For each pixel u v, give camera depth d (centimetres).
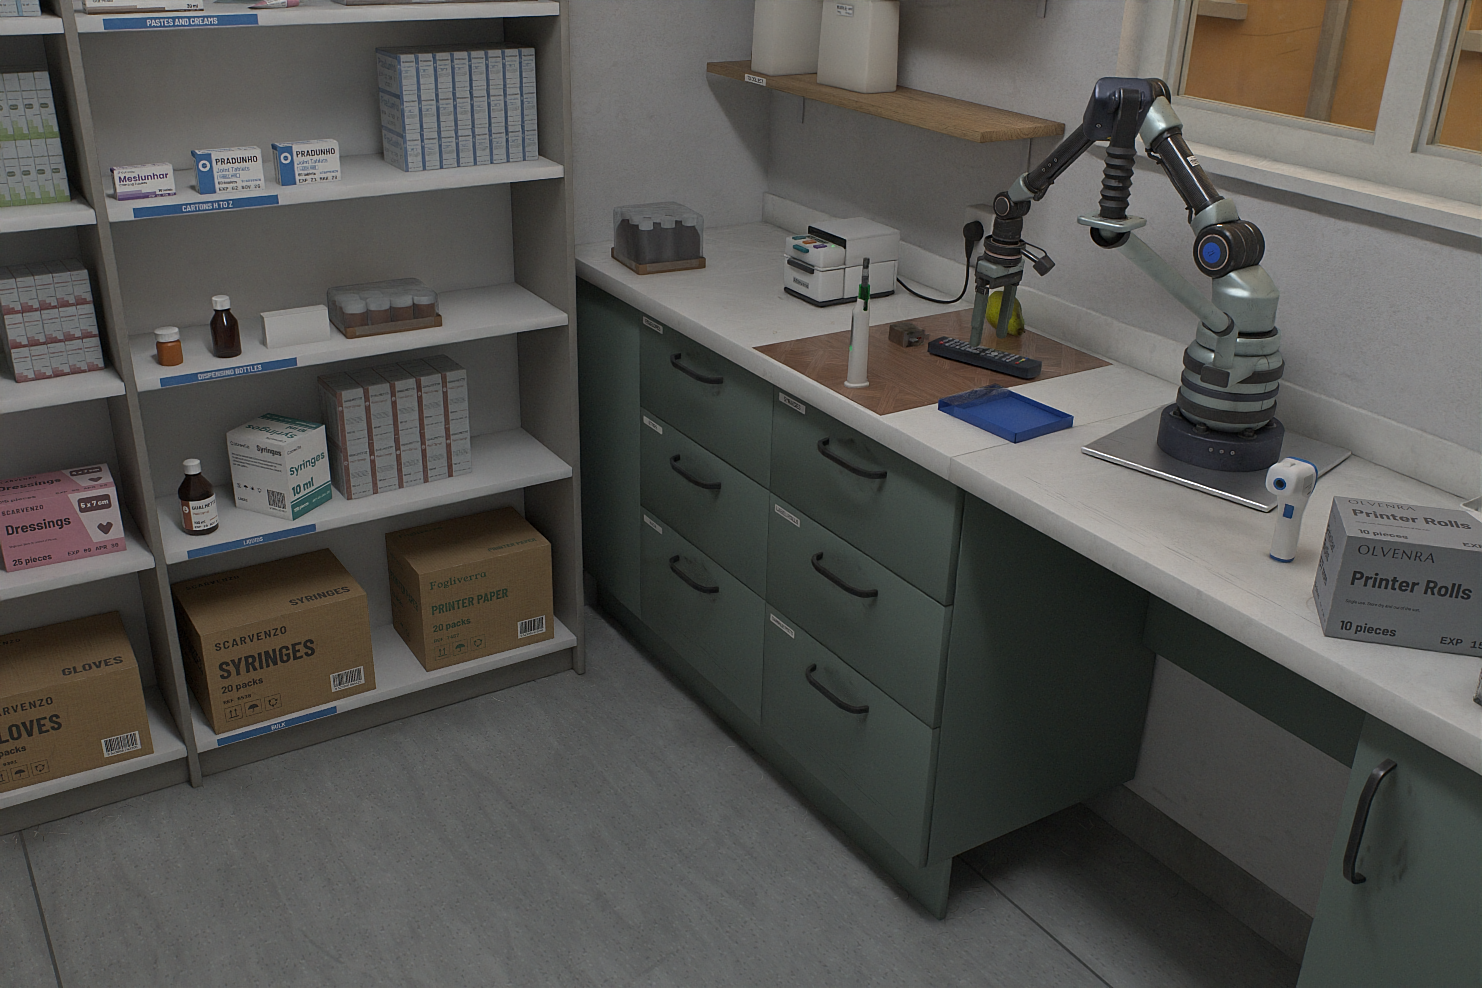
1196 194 199.7
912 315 269.7
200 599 281.3
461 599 299.1
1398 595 157.0
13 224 224.1
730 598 277.9
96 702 262.4
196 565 289.7
